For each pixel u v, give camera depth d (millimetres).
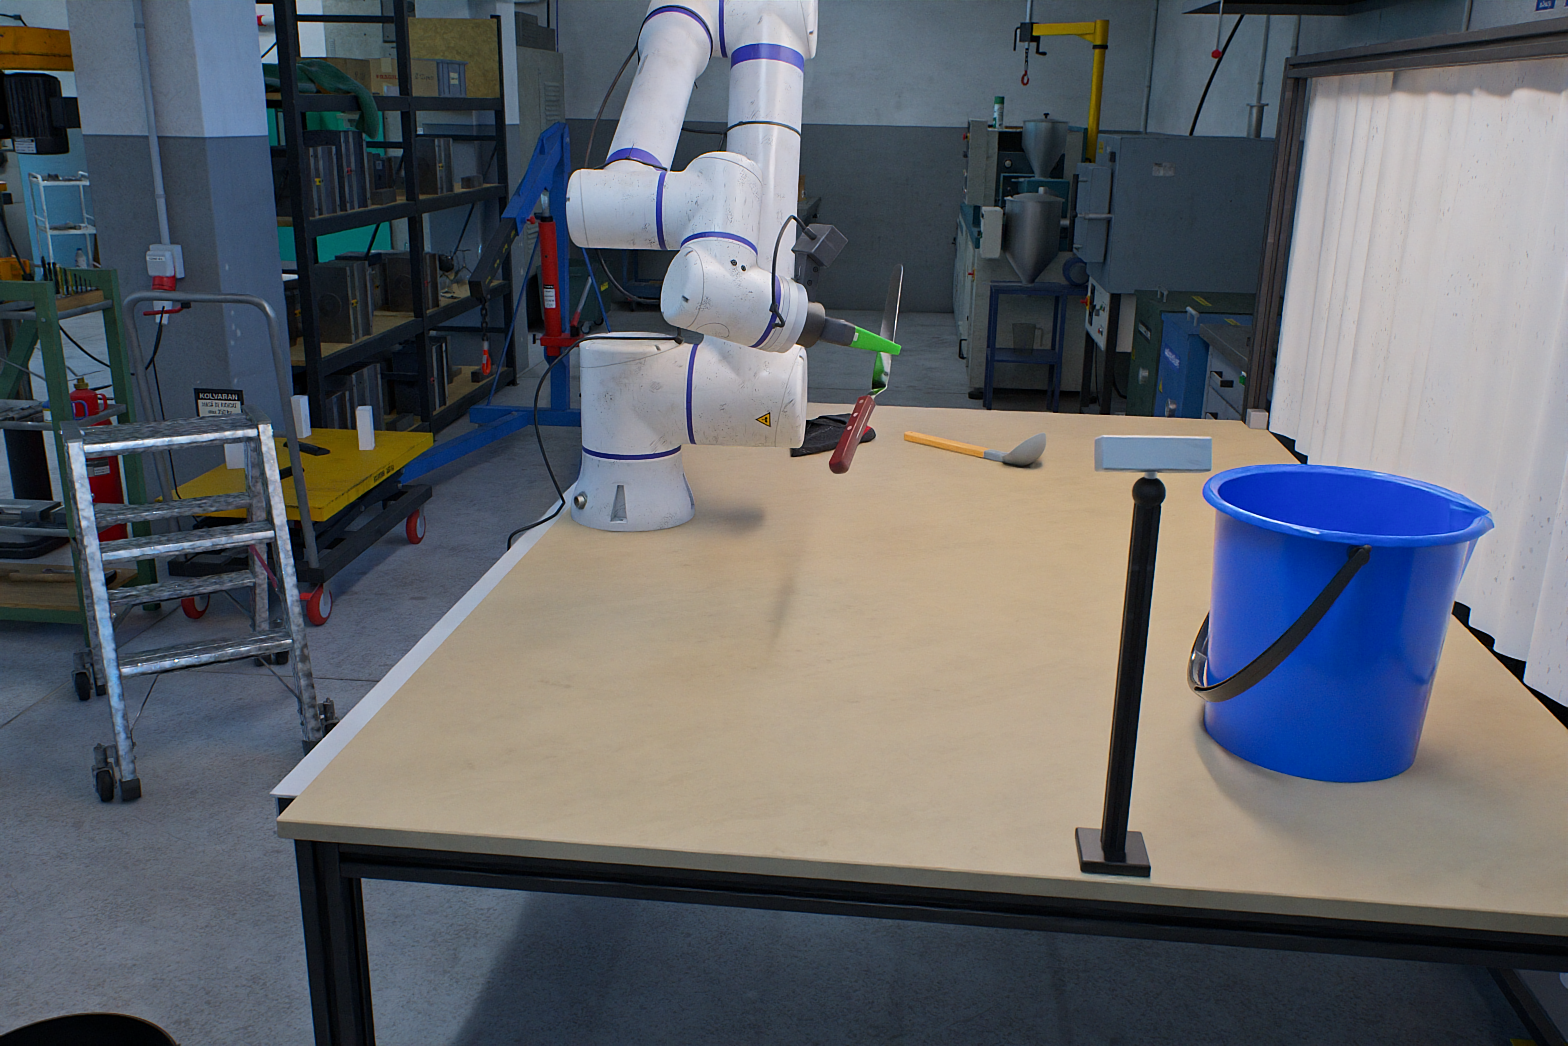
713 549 2008
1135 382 5388
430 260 6096
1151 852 1211
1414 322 2083
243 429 3105
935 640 1682
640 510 2078
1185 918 1190
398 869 1251
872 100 9800
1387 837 1245
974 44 9626
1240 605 1352
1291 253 2801
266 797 2986
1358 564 1240
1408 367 2101
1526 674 1589
